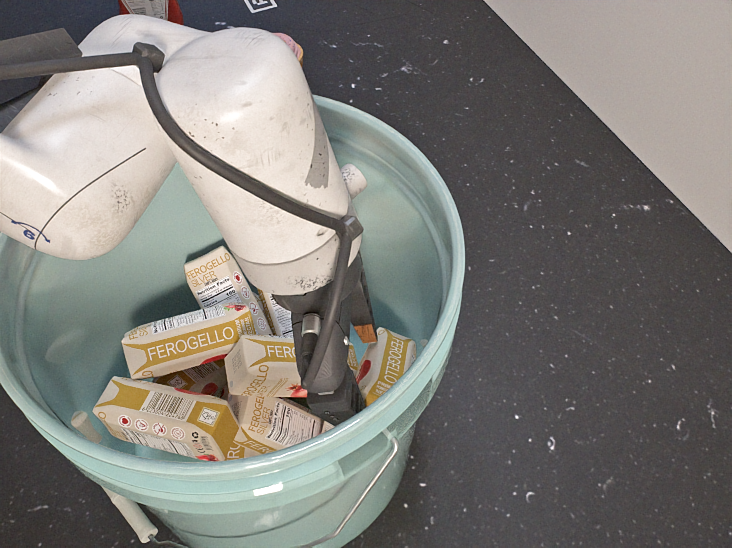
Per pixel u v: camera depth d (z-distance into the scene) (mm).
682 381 722
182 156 340
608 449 680
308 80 1000
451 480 663
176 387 604
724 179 787
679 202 862
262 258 388
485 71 1009
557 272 802
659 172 880
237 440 599
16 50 333
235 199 352
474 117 953
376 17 1085
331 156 379
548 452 679
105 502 653
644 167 897
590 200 865
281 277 398
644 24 814
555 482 662
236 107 317
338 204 389
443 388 719
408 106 967
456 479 664
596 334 755
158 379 602
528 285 792
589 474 666
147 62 334
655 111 848
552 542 630
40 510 649
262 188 339
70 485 663
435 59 1025
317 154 360
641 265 807
